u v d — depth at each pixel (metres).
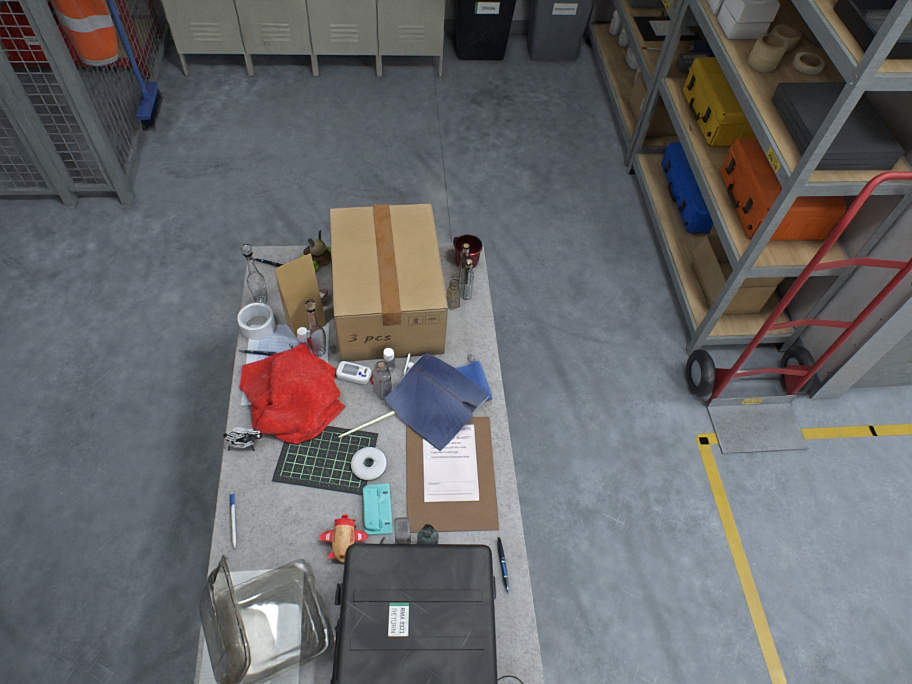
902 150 2.209
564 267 3.262
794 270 2.566
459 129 3.810
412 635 1.371
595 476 2.645
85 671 2.154
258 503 1.683
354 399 1.868
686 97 3.124
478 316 2.059
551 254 3.306
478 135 3.790
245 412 1.825
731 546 2.517
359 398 1.871
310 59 4.103
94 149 3.056
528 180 3.602
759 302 2.944
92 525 2.419
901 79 1.886
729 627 2.351
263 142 3.647
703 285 3.053
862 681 2.278
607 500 2.591
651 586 2.415
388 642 1.359
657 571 2.447
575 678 2.228
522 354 2.956
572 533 2.508
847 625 2.379
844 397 2.929
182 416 2.685
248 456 1.753
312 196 3.435
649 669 2.258
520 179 3.602
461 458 1.781
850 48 1.940
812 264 2.119
